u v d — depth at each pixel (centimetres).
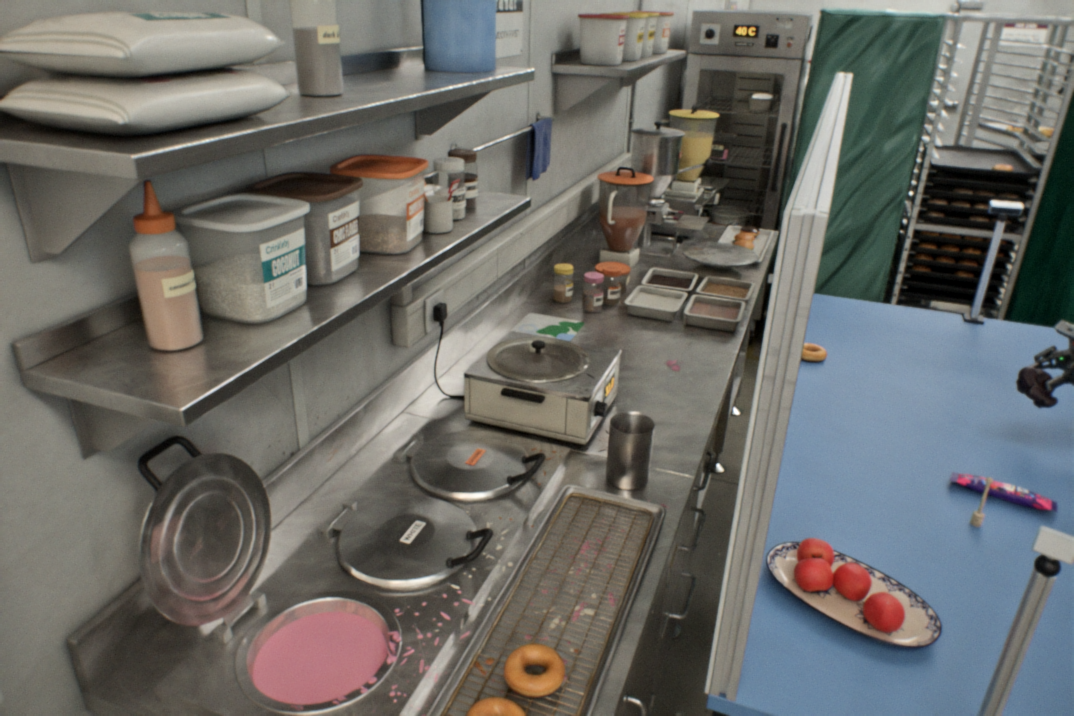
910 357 229.4
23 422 96.8
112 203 87.7
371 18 151.5
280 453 148.3
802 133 389.0
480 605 130.5
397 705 109.3
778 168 400.7
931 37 354.8
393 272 130.5
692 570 274.5
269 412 143.0
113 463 111.2
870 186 388.6
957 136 488.4
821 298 272.3
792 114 392.9
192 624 113.1
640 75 327.0
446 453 164.0
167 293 97.1
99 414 103.4
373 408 175.4
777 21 378.8
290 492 150.6
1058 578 142.8
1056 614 134.4
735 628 111.6
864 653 125.2
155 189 109.7
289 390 147.5
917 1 632.2
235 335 105.7
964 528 155.6
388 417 182.8
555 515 151.6
